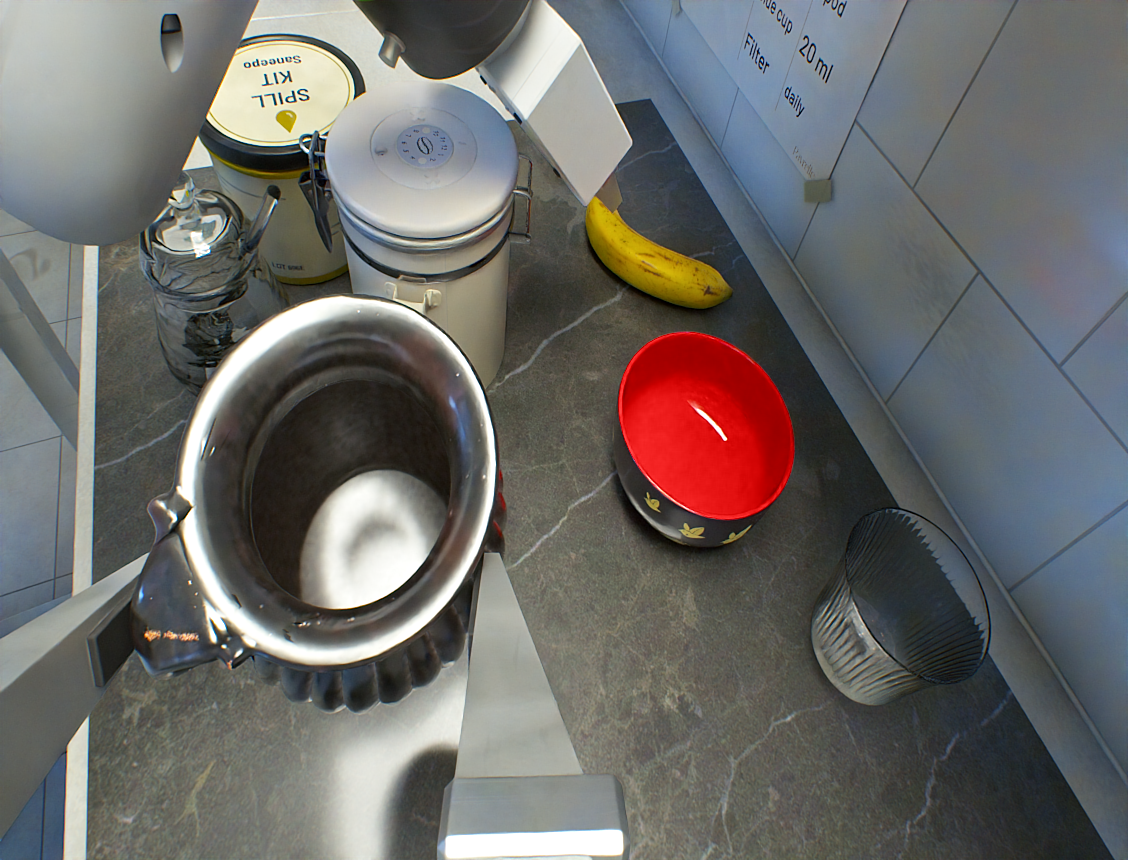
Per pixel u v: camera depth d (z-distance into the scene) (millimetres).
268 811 347
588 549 449
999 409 457
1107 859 394
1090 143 374
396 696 181
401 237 374
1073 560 428
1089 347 395
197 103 226
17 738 122
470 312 431
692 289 554
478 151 406
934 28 450
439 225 369
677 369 495
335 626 153
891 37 483
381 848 346
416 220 368
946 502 512
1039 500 442
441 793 363
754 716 408
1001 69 413
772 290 610
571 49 315
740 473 483
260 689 376
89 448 437
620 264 562
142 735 357
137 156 211
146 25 195
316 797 353
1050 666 454
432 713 383
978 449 479
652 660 417
